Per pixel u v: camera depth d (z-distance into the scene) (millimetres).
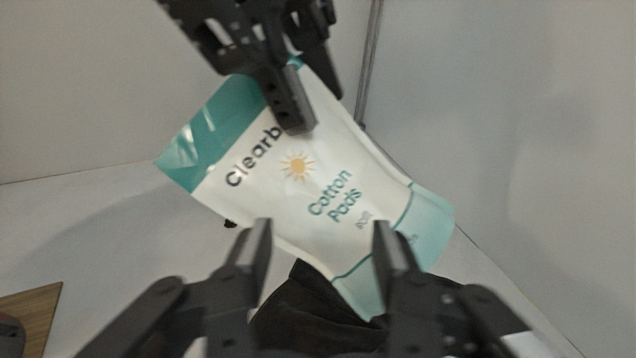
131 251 710
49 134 830
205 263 694
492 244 724
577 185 524
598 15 449
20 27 670
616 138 460
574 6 475
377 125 1105
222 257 709
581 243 537
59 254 695
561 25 496
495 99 637
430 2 748
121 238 738
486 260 738
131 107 866
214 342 70
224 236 757
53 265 672
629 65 429
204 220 796
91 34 725
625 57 431
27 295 608
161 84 857
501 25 591
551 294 610
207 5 109
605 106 464
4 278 642
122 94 835
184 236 752
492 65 627
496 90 630
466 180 759
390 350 68
